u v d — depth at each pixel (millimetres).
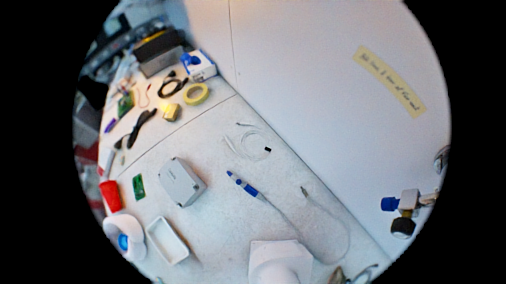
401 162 87
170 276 108
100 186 134
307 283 107
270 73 220
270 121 352
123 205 181
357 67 93
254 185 284
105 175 192
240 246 201
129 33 862
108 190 152
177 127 344
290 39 137
